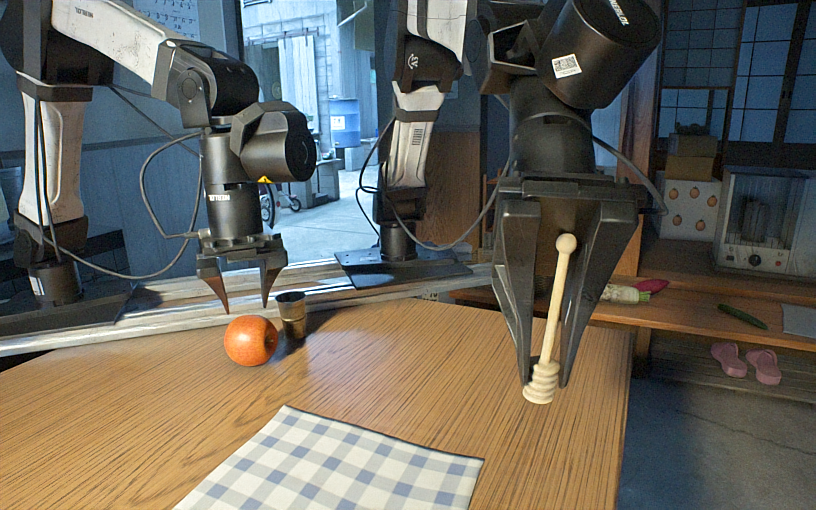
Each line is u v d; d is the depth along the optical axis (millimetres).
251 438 440
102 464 402
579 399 492
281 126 434
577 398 494
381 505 362
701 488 1199
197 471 397
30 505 358
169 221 2406
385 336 646
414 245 819
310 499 368
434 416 474
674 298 1813
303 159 458
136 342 632
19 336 578
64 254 643
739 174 1871
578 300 269
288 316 622
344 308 738
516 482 382
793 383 1586
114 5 465
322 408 490
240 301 693
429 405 493
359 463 409
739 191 2081
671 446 1366
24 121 1729
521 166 291
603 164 5230
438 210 2295
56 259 637
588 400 489
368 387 527
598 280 262
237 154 448
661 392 1639
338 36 7261
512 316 316
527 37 297
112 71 568
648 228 2739
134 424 459
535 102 304
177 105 449
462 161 2171
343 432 450
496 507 357
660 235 2525
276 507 359
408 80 571
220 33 2533
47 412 476
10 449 421
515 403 491
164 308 670
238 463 406
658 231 2576
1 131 1666
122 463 404
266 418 473
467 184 2193
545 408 480
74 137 568
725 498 1161
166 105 2296
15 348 593
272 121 436
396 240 797
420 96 599
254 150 440
